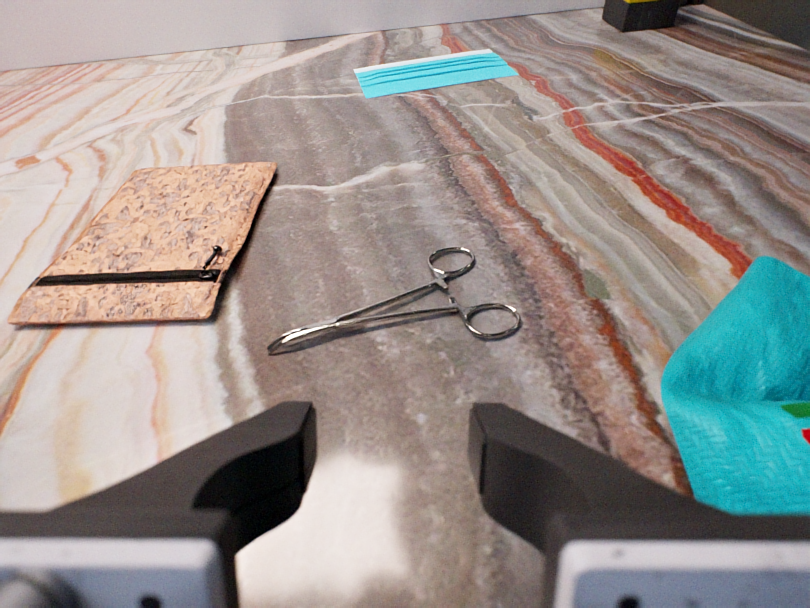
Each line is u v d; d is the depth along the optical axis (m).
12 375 0.263
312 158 0.420
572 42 0.590
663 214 0.325
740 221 0.314
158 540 0.059
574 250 0.305
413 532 0.188
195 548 0.057
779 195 0.331
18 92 0.606
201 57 0.656
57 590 0.054
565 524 0.063
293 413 0.122
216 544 0.059
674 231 0.311
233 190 0.370
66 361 0.268
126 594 0.056
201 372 0.255
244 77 0.585
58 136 0.496
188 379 0.252
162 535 0.059
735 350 0.213
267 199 0.376
